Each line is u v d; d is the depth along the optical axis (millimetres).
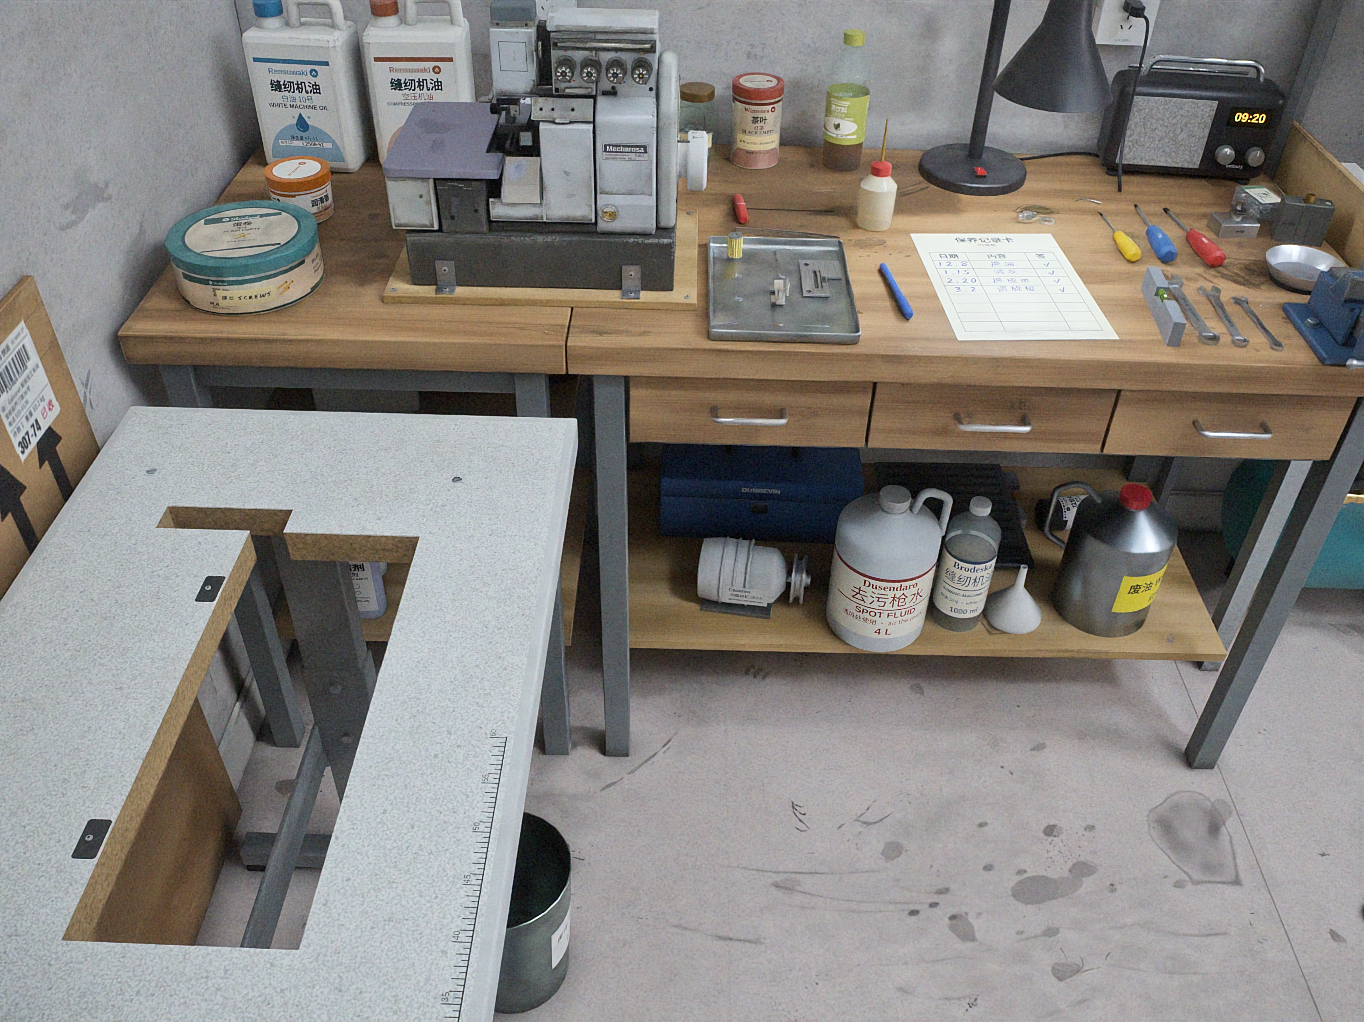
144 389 1566
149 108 1553
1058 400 1515
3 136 1219
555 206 1460
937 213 1760
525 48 1391
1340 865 1845
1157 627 1998
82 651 1110
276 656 1854
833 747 2010
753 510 2096
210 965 868
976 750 2011
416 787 999
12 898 905
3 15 1210
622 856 1832
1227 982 1687
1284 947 1732
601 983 1667
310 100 1745
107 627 1135
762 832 1873
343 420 1412
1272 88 1783
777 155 1878
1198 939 1740
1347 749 2029
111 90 1448
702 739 2017
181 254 1452
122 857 978
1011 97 1429
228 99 1821
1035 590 2063
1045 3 1816
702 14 1835
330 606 1434
